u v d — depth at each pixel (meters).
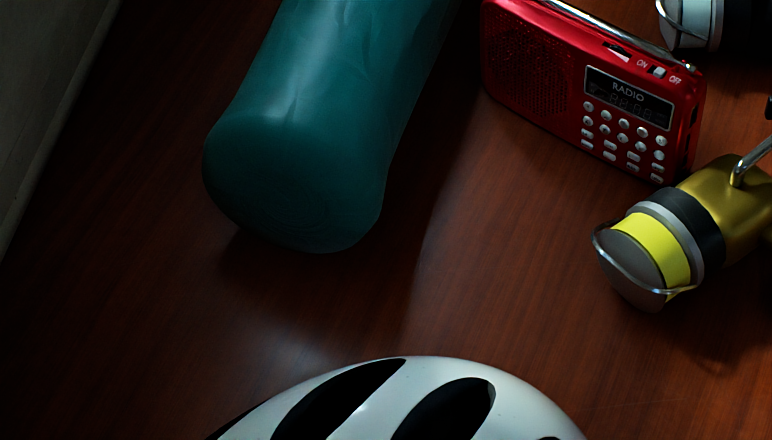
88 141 0.640
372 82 0.555
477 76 0.651
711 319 0.545
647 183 0.596
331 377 0.416
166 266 0.585
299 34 0.563
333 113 0.532
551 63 0.580
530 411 0.407
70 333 0.564
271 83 0.543
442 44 0.628
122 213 0.608
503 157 0.613
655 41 0.658
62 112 0.637
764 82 0.633
